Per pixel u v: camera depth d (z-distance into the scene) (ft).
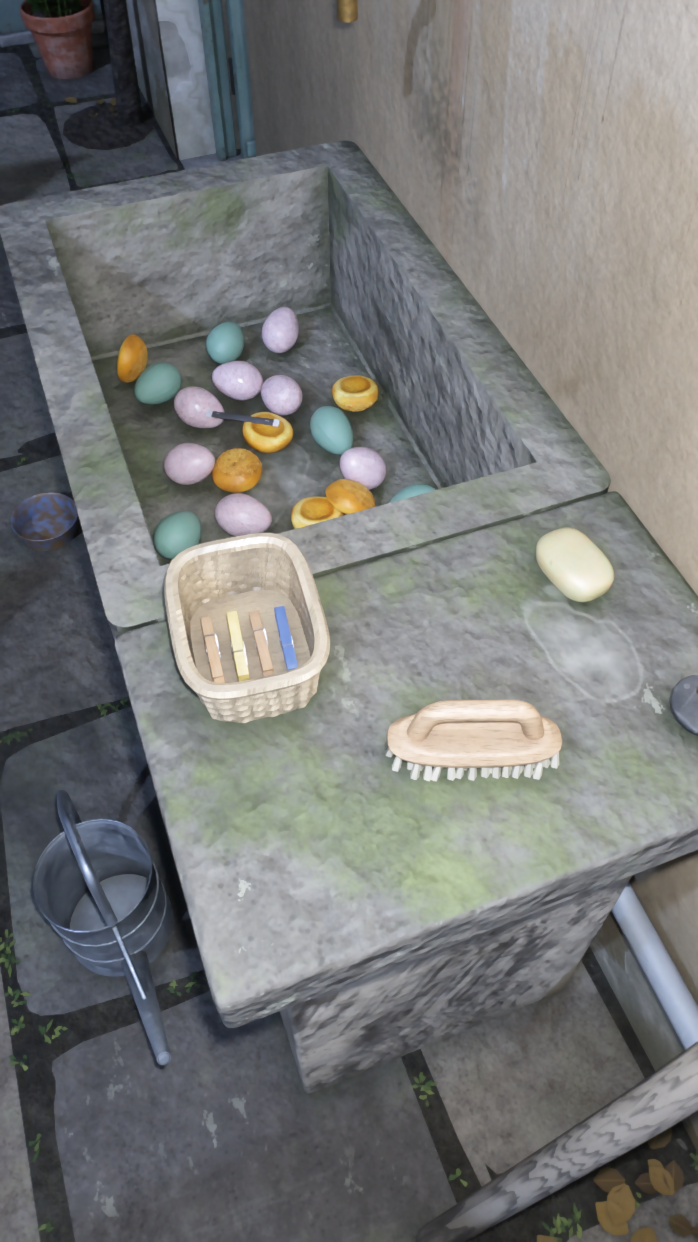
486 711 2.513
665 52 2.520
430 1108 4.549
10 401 7.658
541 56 3.072
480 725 2.644
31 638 6.230
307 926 2.433
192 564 2.926
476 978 3.990
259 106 6.396
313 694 2.802
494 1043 4.721
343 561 3.171
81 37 10.771
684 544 3.097
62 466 7.202
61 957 4.983
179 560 2.855
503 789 2.663
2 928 5.082
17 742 5.766
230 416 4.602
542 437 3.530
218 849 2.560
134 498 3.352
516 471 3.423
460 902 2.468
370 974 2.554
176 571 2.836
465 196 3.874
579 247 3.182
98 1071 4.653
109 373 5.023
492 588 3.098
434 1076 4.633
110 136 10.230
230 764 2.715
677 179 2.619
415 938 2.449
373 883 2.500
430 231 4.307
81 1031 4.766
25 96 10.834
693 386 2.815
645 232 2.821
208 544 2.894
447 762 2.599
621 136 2.799
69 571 6.574
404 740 2.618
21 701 5.939
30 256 4.262
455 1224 3.737
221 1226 4.263
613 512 3.299
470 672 2.901
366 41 4.377
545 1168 2.968
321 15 4.823
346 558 3.179
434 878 2.508
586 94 2.902
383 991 3.619
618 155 2.838
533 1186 3.085
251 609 3.026
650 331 2.939
